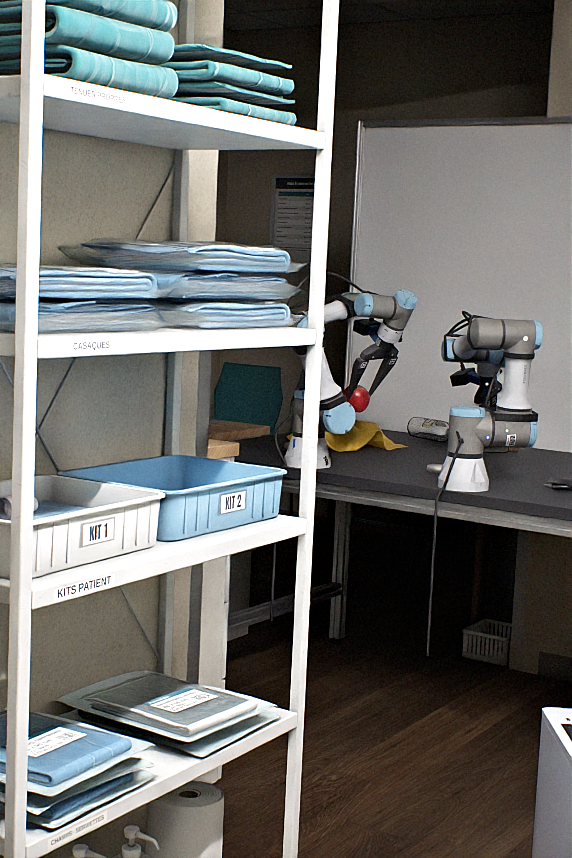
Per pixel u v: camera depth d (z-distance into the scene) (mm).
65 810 1953
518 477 3648
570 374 4200
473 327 3352
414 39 6210
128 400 2476
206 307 2170
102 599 2471
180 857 2420
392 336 3632
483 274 4341
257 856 3000
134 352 1948
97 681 2483
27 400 1767
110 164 2365
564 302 4193
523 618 4473
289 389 6720
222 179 6783
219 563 3076
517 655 4496
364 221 4574
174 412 2562
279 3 5965
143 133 2198
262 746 3684
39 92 1727
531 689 4300
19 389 1765
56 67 1805
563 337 4203
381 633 4878
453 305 4409
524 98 5951
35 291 1759
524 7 5801
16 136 2163
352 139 6422
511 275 4286
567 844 2423
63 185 2268
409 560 5897
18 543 1788
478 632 4577
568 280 4180
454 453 3390
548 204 4199
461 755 3685
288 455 3660
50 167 2237
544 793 2628
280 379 6653
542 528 3247
